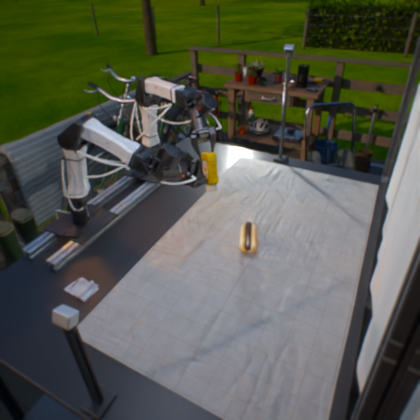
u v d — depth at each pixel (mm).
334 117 3529
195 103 1260
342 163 2321
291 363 898
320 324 993
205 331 983
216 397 831
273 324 996
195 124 1275
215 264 1203
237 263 1205
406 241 627
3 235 2154
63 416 1386
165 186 1645
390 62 3079
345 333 967
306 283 1122
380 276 994
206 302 1068
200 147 1993
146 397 836
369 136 3447
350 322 997
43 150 2504
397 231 876
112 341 963
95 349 945
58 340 971
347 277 1139
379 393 295
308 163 1802
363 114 3449
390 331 262
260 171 1742
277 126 3778
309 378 864
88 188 1280
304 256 1225
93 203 1469
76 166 1184
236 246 1278
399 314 246
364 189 1580
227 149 1963
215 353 926
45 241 1274
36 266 1217
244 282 1132
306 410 802
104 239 1331
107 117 2988
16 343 966
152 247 1285
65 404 828
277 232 1340
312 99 3032
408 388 276
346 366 888
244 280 1139
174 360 912
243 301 1068
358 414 325
